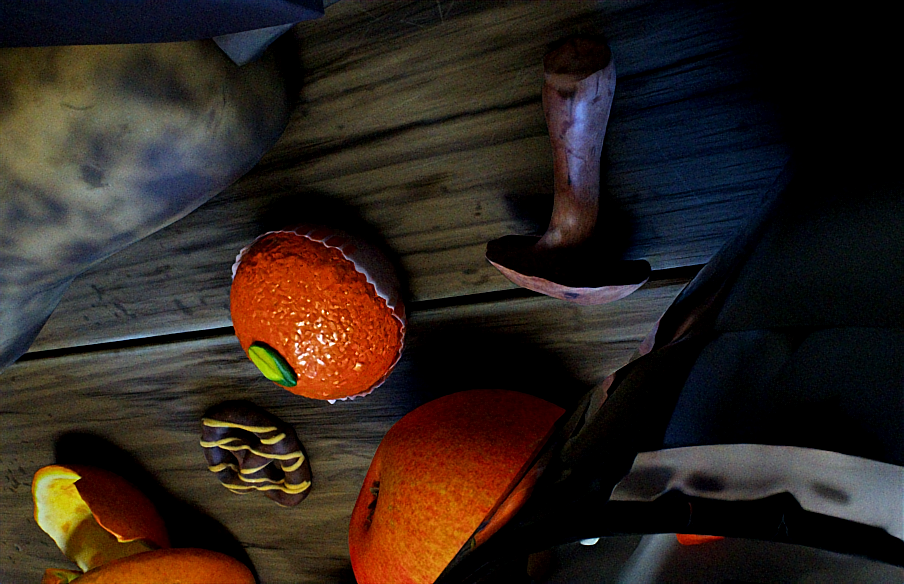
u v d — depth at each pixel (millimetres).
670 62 214
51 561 495
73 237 243
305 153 277
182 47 220
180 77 220
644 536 85
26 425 434
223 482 369
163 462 396
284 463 344
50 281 266
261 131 238
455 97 244
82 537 426
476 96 242
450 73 242
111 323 364
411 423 249
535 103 235
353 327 257
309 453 348
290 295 255
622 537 89
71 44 68
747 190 221
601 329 260
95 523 426
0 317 275
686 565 83
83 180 228
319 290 255
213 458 364
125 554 425
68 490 416
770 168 216
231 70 229
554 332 268
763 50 204
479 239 264
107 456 415
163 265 332
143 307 350
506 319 273
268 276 258
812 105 205
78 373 391
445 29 236
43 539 486
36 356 404
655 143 226
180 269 329
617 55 219
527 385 282
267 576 405
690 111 218
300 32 256
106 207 235
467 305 279
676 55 213
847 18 193
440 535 228
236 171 241
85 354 383
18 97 223
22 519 486
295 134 275
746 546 81
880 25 191
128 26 64
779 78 205
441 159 256
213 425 352
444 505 228
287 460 343
